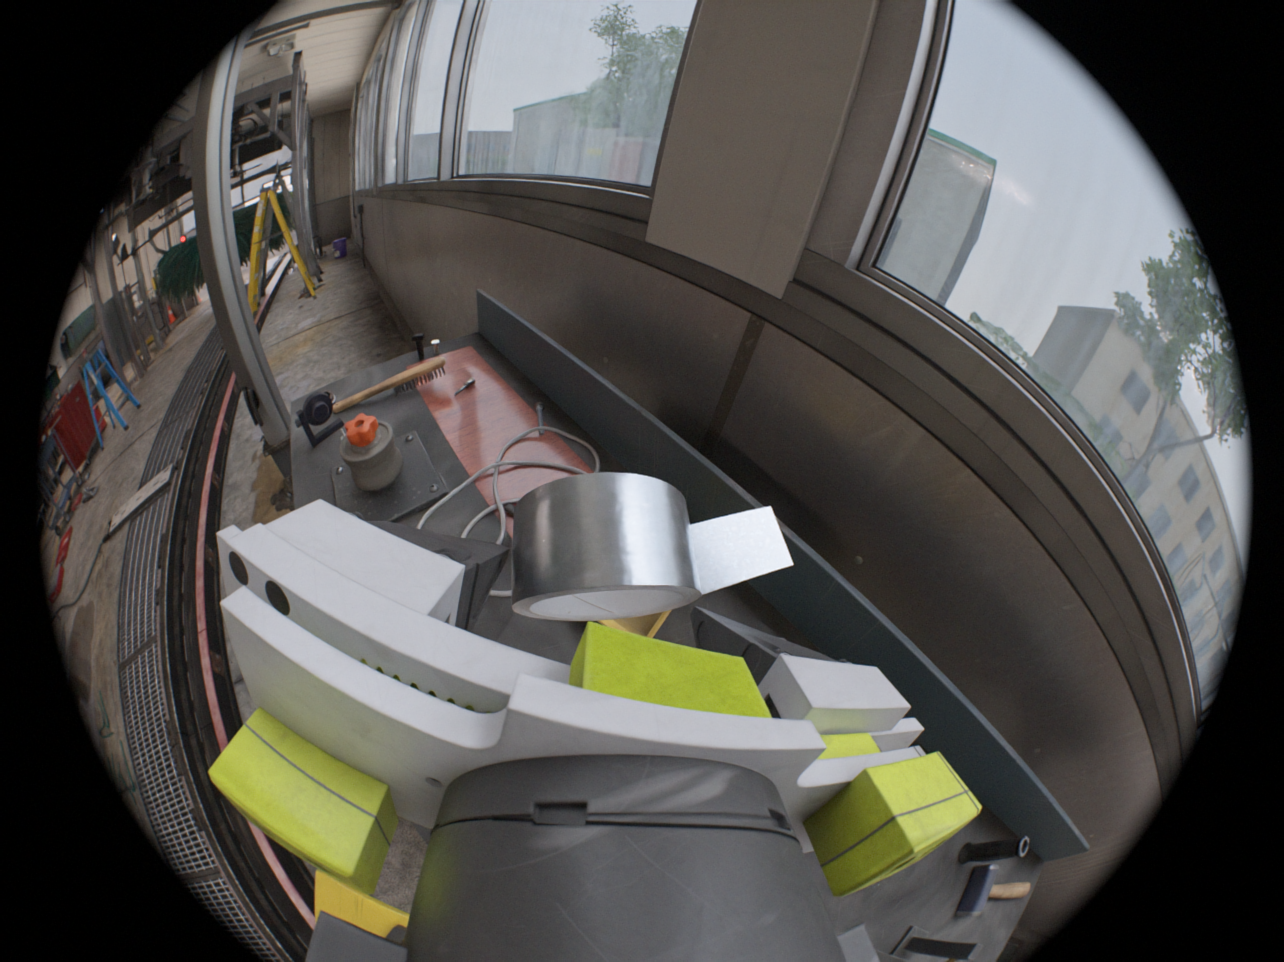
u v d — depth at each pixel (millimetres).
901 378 348
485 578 99
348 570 50
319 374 1961
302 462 456
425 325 1880
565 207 606
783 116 264
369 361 2148
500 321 712
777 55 203
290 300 2915
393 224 1821
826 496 502
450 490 494
